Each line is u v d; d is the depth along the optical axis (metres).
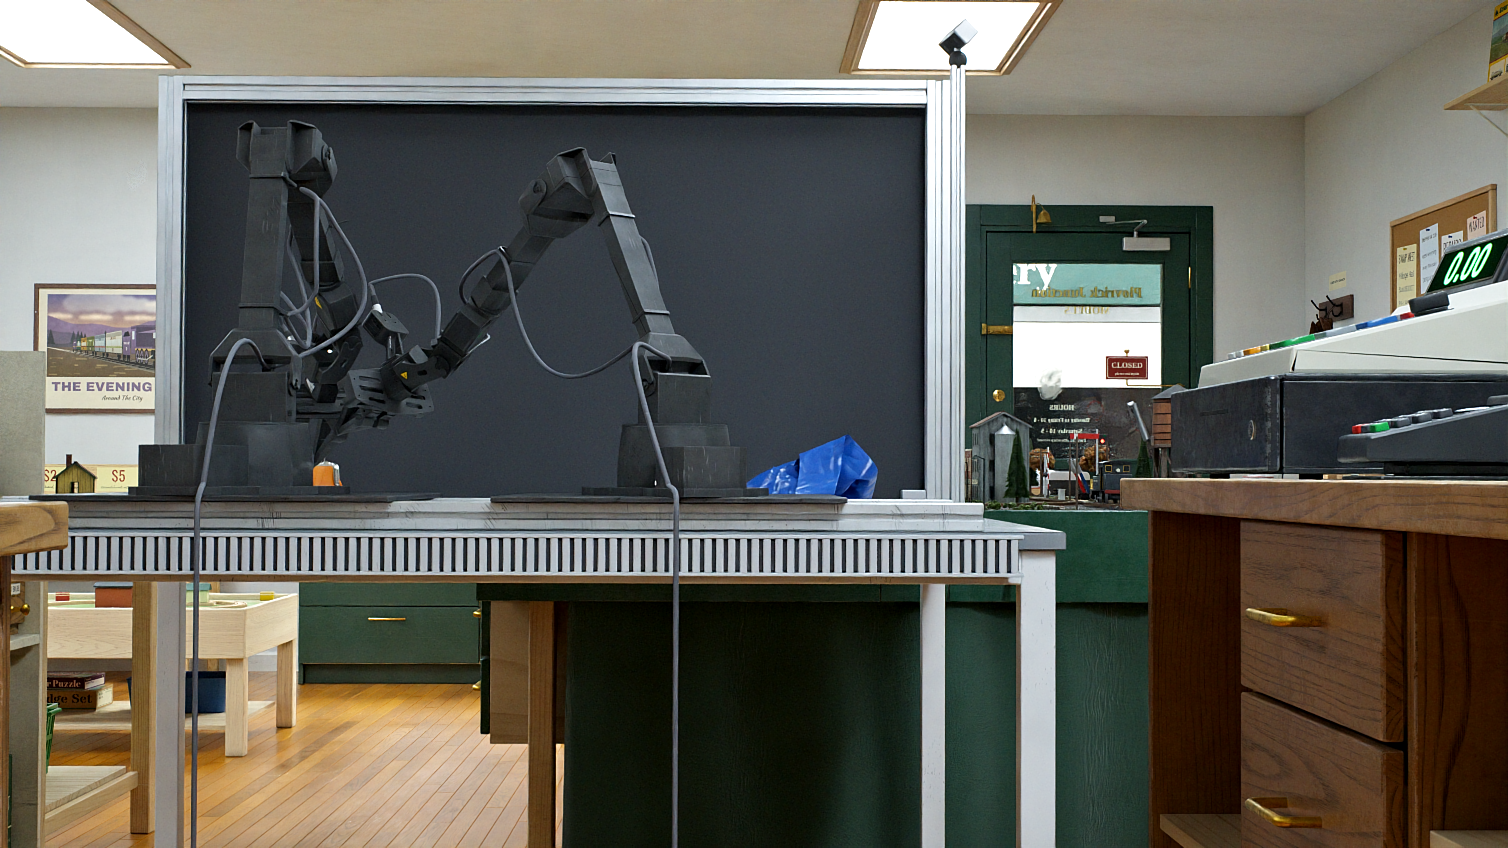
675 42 7.610
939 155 3.194
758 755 3.422
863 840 3.423
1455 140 7.245
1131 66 8.023
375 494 2.190
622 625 3.398
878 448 3.212
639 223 3.216
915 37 7.493
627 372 3.209
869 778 3.425
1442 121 7.376
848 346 3.215
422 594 8.403
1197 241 9.076
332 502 2.072
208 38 7.571
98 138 9.005
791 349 3.214
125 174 9.004
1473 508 1.245
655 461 2.176
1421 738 1.436
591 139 3.218
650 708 3.409
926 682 3.156
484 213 3.213
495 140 3.216
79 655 6.222
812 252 3.218
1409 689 1.448
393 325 2.574
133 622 4.924
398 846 4.762
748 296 3.215
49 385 8.967
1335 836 1.564
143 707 4.919
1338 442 1.778
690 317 3.213
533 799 3.423
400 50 7.773
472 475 3.202
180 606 3.146
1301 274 9.103
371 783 5.727
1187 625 2.316
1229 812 2.312
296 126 2.300
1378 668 1.464
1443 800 1.435
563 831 3.390
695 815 3.371
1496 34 6.674
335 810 5.270
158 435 3.157
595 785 3.373
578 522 2.075
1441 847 1.410
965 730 3.385
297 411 2.589
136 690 4.920
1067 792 3.386
